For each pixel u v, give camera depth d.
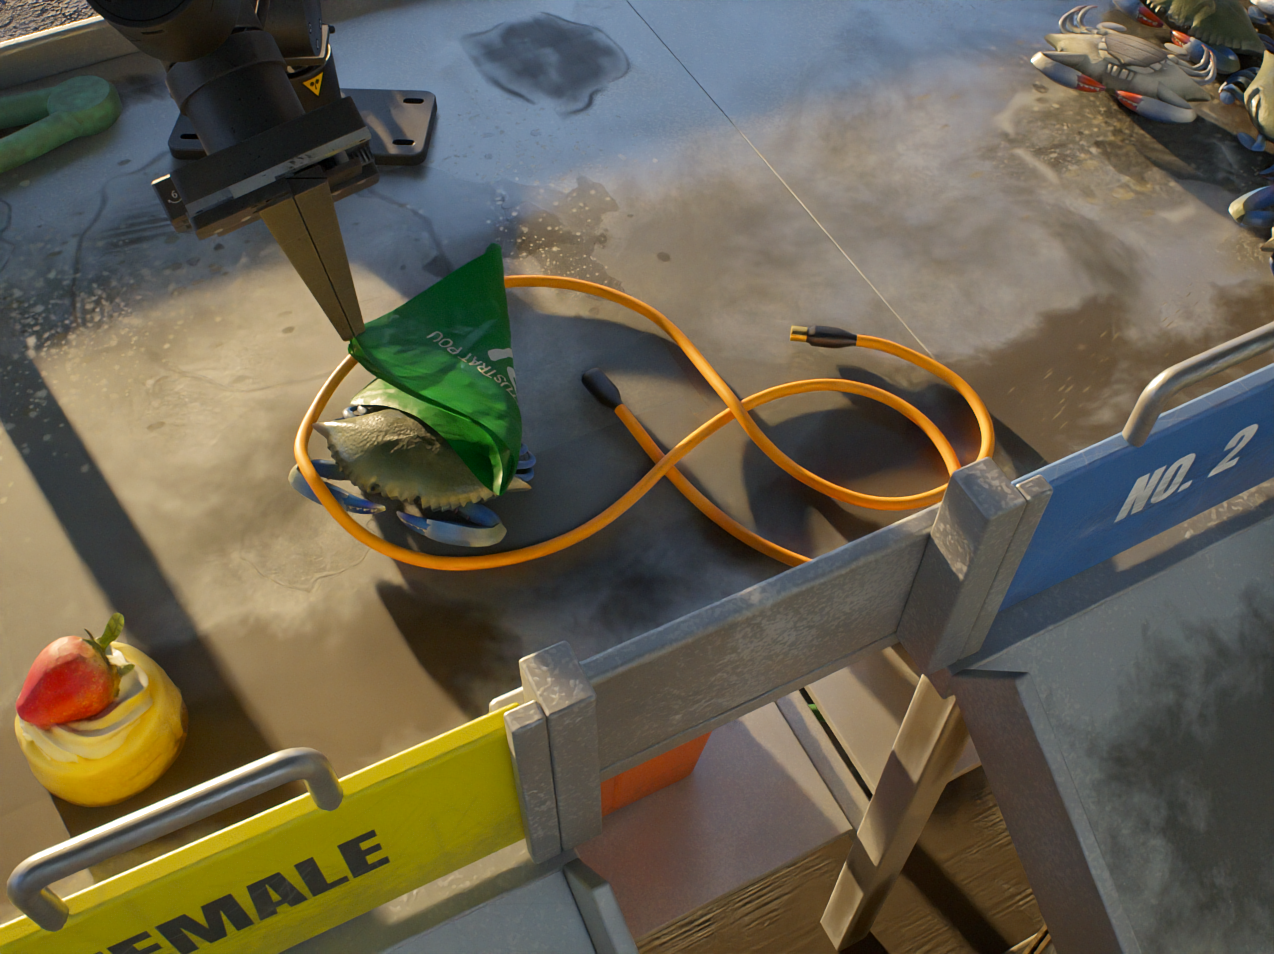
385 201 0.891
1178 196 0.910
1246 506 0.746
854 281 0.851
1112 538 0.694
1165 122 0.942
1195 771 0.708
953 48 1.011
